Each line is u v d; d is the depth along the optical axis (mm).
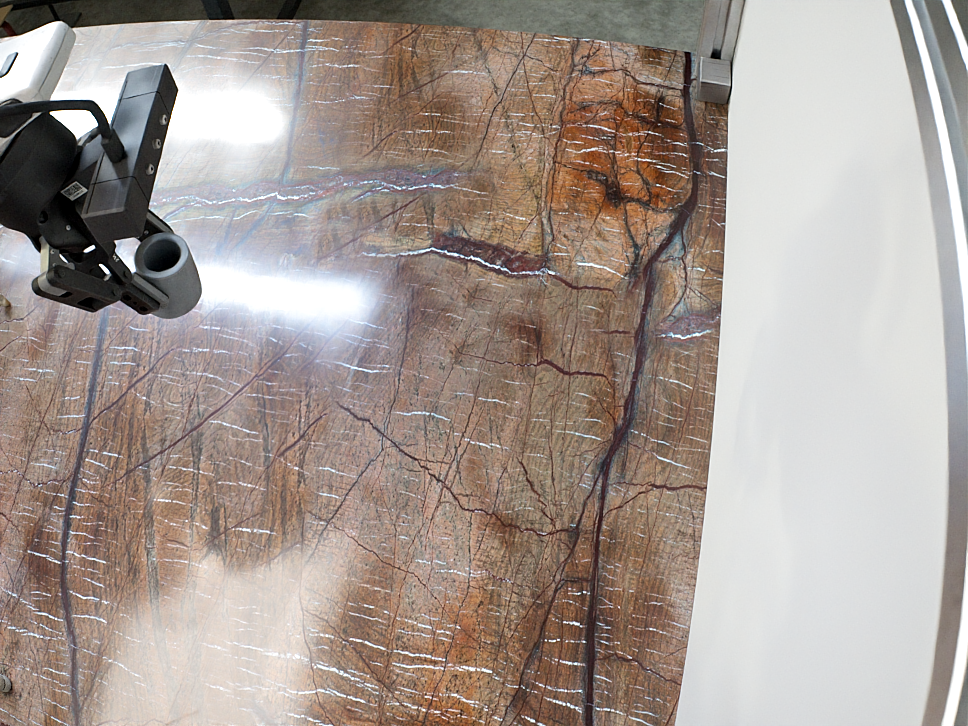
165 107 498
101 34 1083
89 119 1010
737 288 745
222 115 987
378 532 766
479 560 749
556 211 894
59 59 412
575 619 721
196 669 721
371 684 709
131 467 807
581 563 742
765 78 683
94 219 442
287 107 983
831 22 442
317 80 998
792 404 474
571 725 682
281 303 871
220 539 772
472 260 876
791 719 347
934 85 179
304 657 722
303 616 737
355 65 1004
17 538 781
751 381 618
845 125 409
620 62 978
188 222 924
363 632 729
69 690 713
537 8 2194
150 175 473
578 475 775
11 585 760
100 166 458
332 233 902
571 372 818
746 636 485
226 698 708
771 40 659
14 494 802
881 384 318
